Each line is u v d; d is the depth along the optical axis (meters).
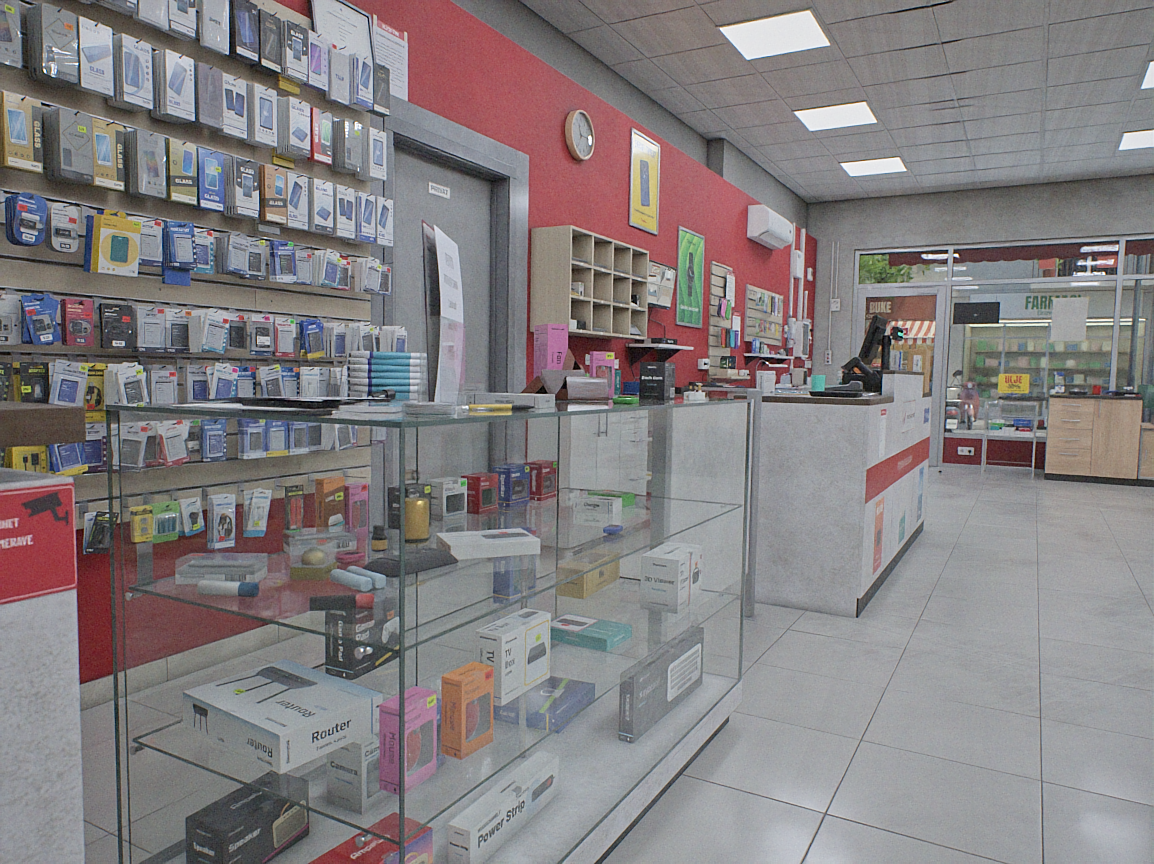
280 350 2.855
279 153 2.889
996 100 6.274
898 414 4.180
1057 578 4.277
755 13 4.845
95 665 2.464
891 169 8.357
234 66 2.749
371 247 3.374
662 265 5.667
